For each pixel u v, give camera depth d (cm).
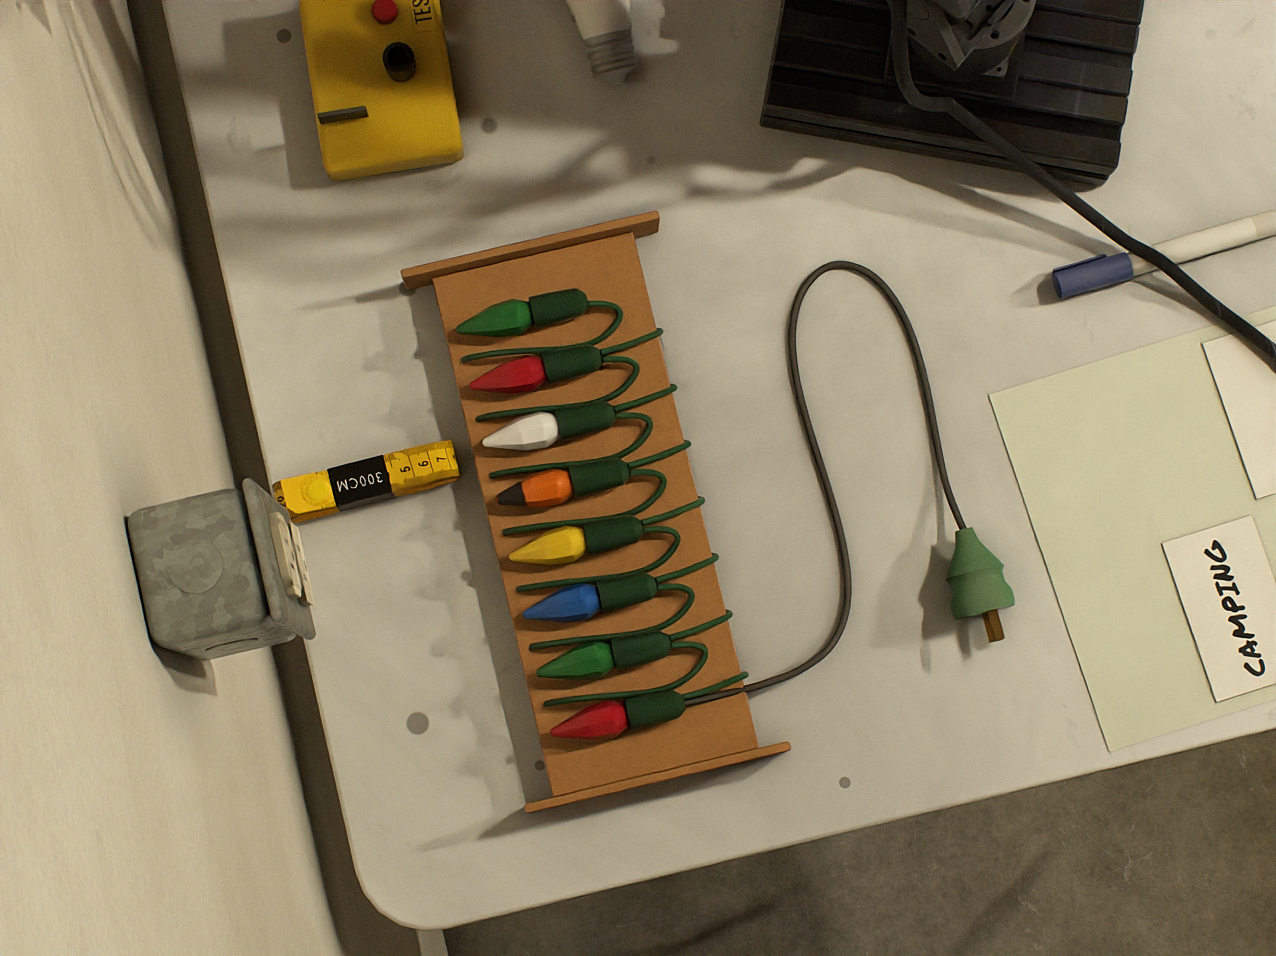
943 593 130.2
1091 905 201.2
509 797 128.7
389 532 130.5
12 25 96.9
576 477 127.3
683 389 131.6
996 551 130.5
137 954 79.0
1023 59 129.8
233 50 133.9
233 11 134.1
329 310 132.0
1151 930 200.9
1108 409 131.4
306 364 131.6
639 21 134.2
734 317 132.1
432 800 128.7
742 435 131.2
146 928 81.4
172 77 149.5
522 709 129.3
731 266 132.4
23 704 71.4
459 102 133.5
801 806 128.7
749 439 131.2
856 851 201.7
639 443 129.0
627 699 126.3
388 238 132.5
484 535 130.5
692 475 129.2
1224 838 201.9
